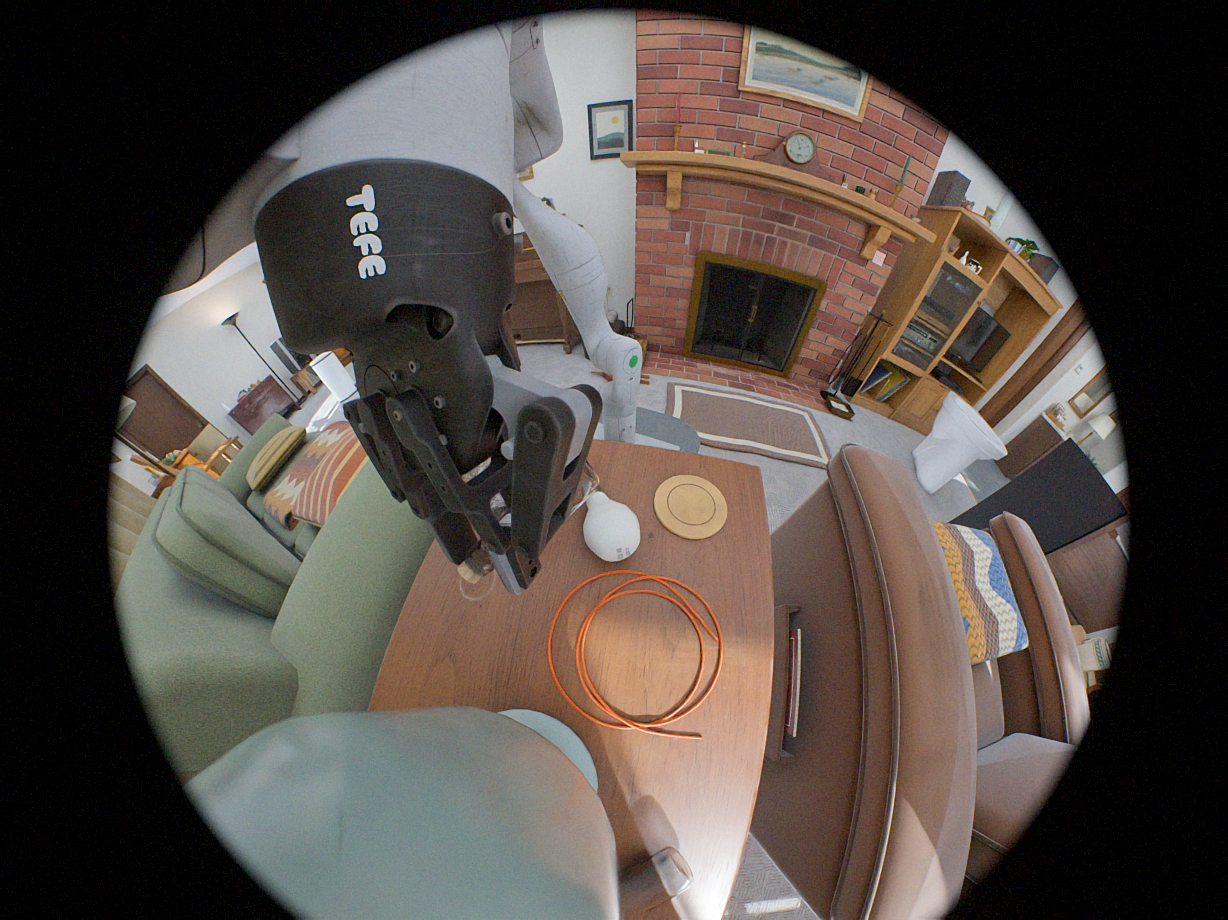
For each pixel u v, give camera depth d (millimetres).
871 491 269
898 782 100
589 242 242
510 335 1455
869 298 861
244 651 106
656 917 77
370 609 258
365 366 55
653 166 600
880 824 86
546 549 273
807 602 396
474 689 195
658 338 1612
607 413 588
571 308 346
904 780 96
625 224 1164
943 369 1110
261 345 1386
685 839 123
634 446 352
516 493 66
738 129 379
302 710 143
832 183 403
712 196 727
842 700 238
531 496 65
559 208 1084
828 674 286
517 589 120
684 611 235
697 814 135
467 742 67
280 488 525
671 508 291
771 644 213
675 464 333
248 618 152
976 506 629
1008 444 1083
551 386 58
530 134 92
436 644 216
